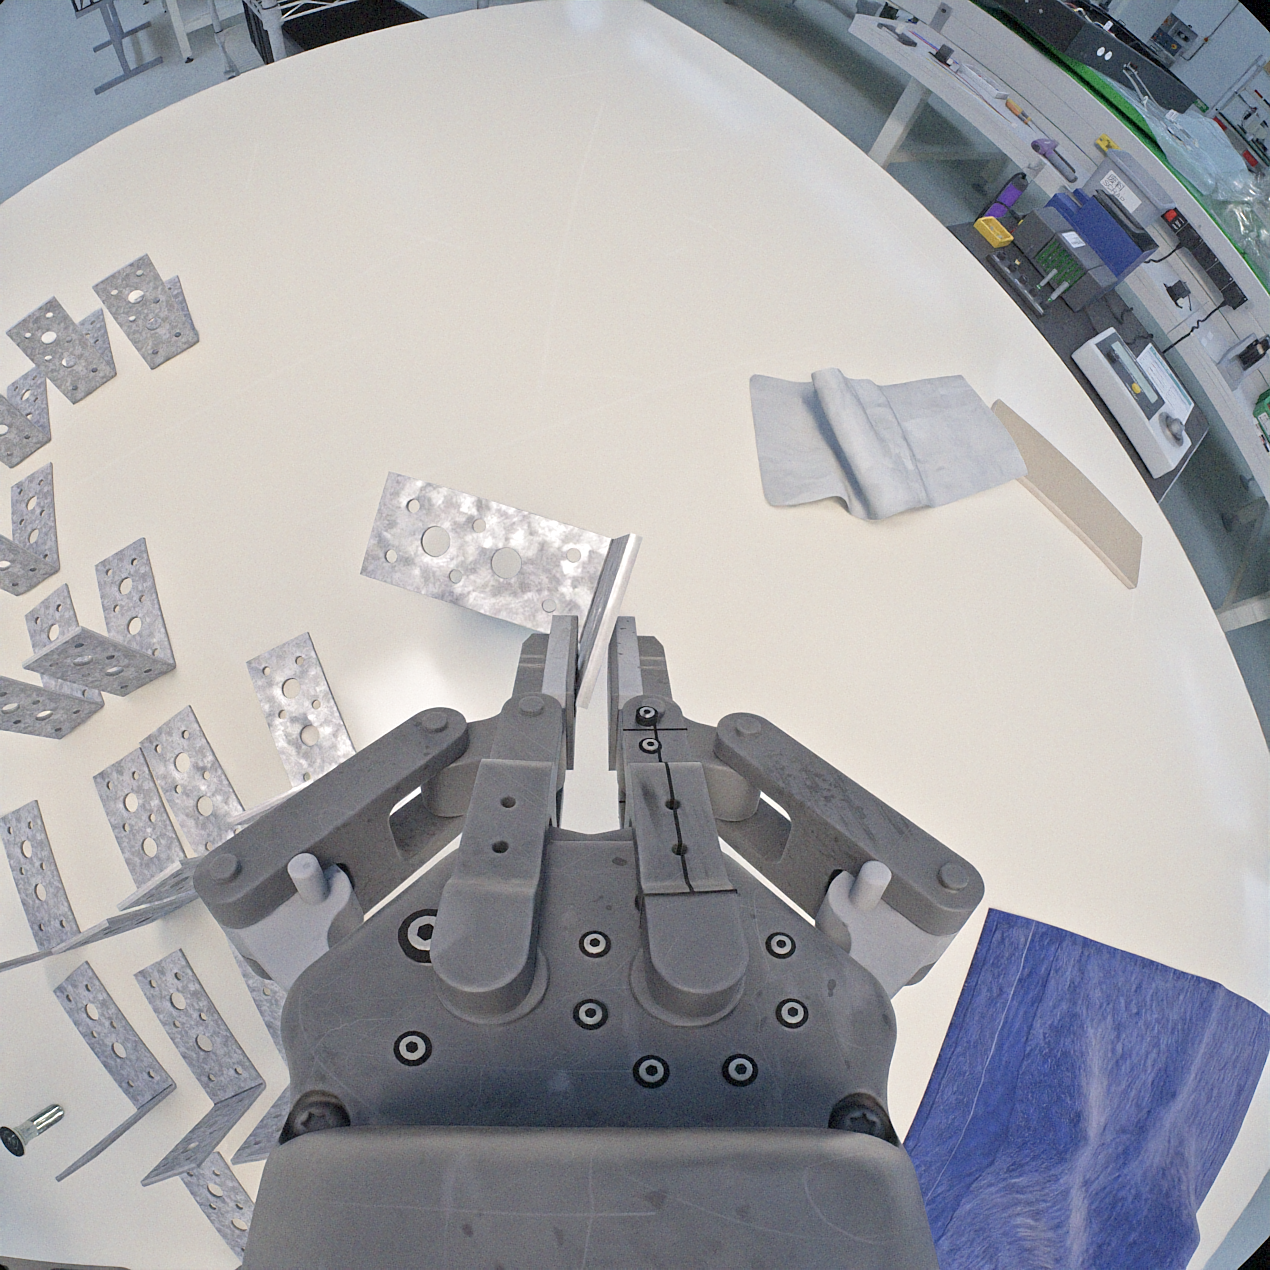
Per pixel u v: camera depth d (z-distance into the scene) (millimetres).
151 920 235
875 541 376
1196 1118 305
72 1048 214
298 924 79
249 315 344
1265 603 1014
